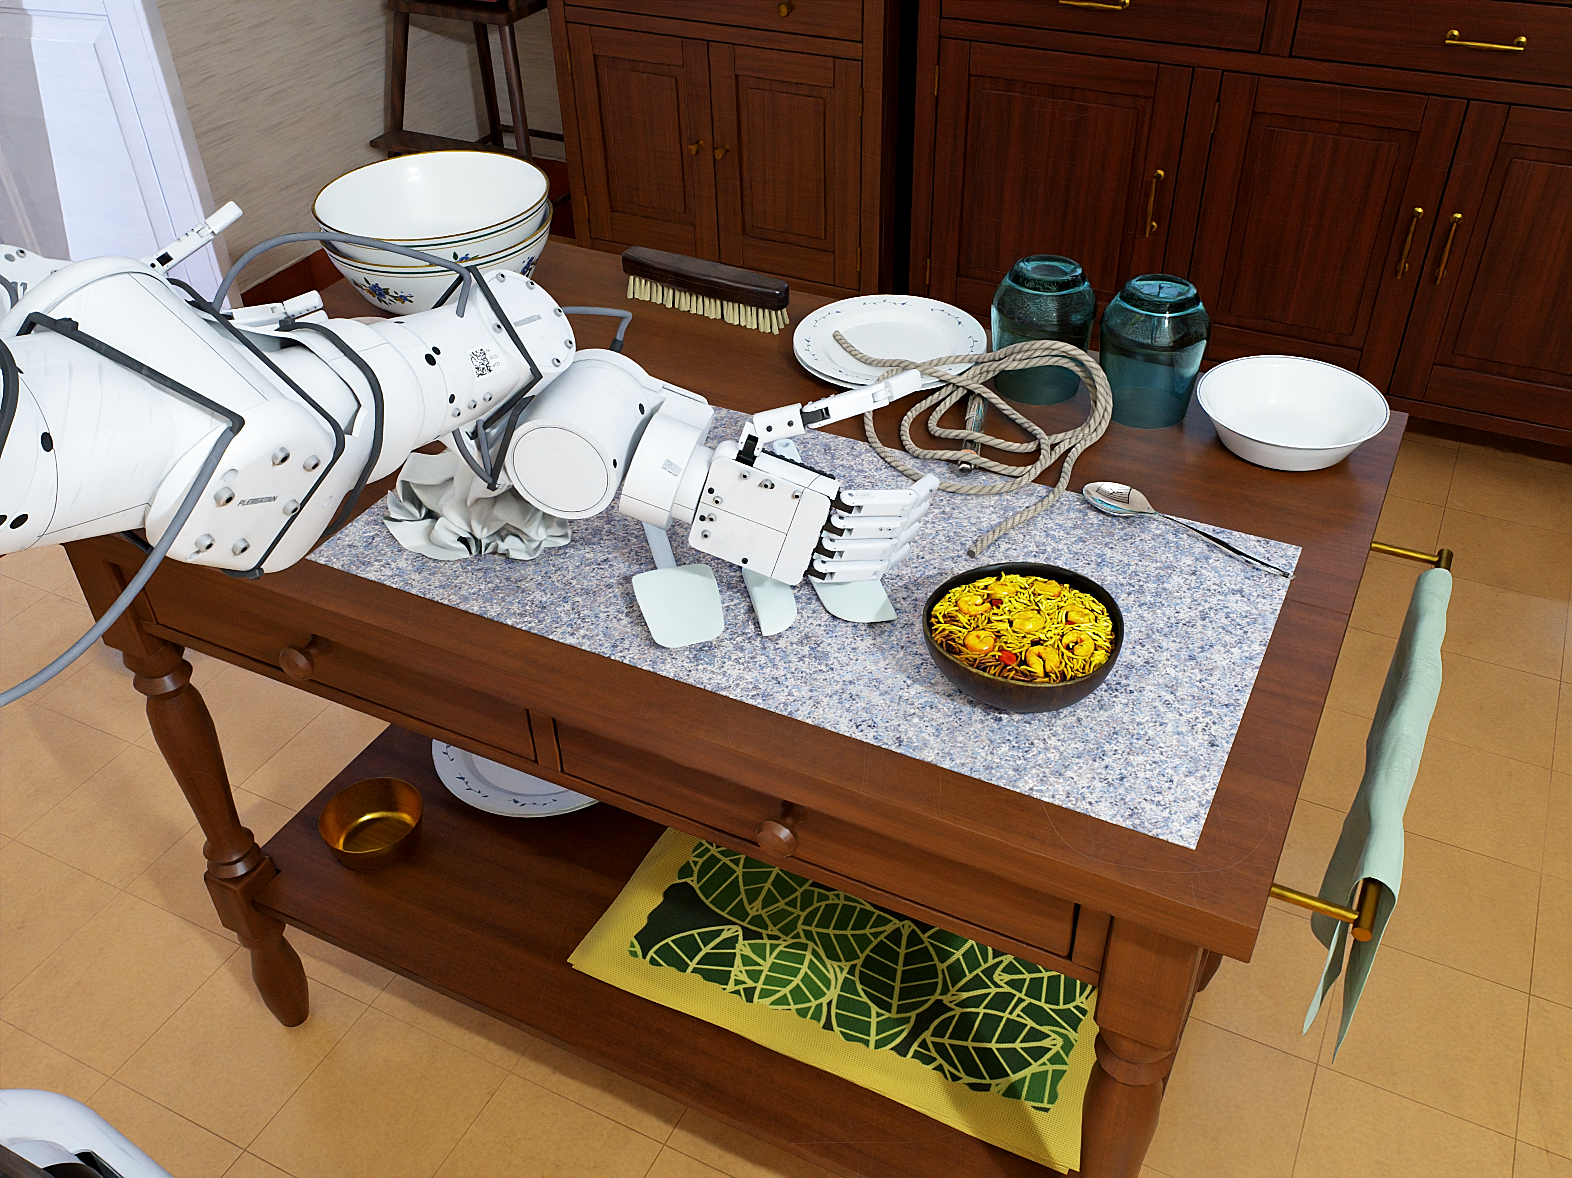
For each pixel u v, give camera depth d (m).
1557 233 2.123
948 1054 1.308
